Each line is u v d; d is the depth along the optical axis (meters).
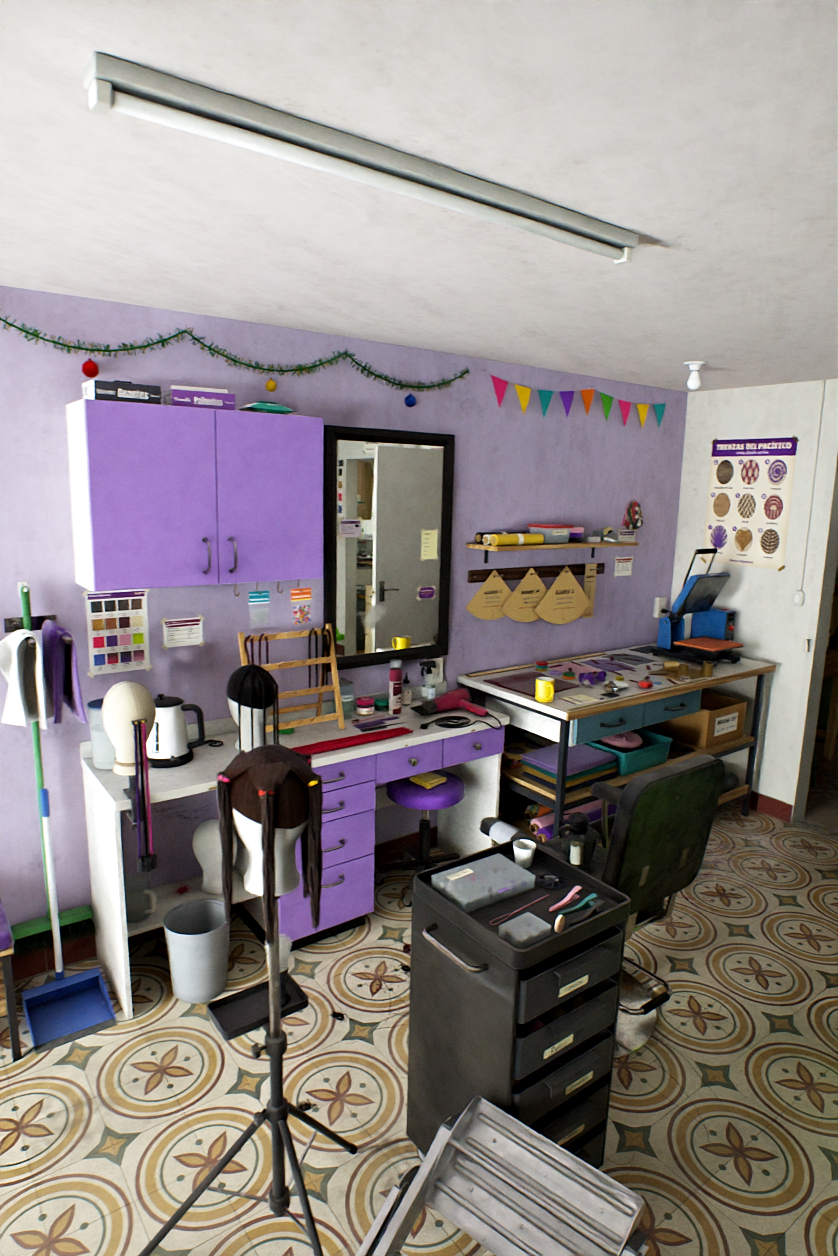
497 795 3.337
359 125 1.222
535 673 3.647
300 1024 2.468
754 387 4.018
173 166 1.394
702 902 3.269
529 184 1.447
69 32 0.968
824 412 3.733
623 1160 1.975
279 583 2.996
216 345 2.660
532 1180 1.473
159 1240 1.608
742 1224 1.794
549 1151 1.503
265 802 1.331
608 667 3.860
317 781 1.391
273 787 1.345
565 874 1.873
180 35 0.975
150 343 2.540
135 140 1.286
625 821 2.058
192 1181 1.883
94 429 2.246
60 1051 2.310
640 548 4.318
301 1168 1.932
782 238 1.700
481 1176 1.513
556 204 1.545
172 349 2.601
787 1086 2.234
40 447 2.407
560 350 3.168
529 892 1.790
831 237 1.679
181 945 2.495
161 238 1.814
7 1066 2.239
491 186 1.440
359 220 1.670
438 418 3.323
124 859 2.800
